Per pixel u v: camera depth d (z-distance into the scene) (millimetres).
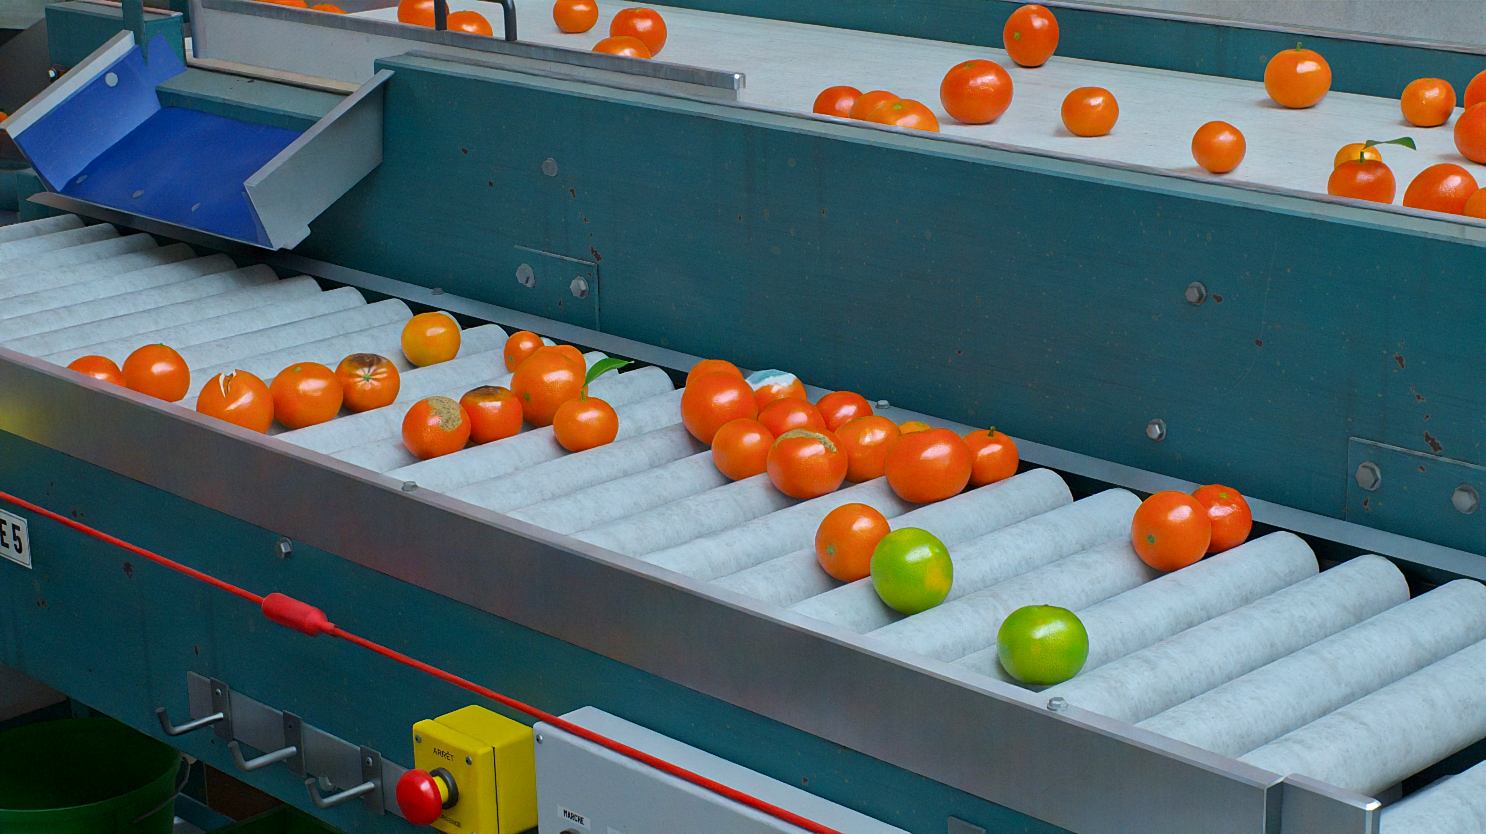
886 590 1922
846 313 2391
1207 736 1710
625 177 2562
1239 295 2083
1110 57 2973
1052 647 1776
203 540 2221
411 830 2093
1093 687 1769
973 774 1641
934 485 2127
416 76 2757
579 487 2239
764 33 3227
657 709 1846
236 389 2329
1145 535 1990
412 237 2820
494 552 1938
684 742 1833
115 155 3044
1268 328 2070
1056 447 2249
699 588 1797
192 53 3205
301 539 2114
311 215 2781
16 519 2441
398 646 2052
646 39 3047
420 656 2034
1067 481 2217
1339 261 2011
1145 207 2129
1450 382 1966
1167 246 2122
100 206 3201
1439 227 1969
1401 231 1969
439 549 1986
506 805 1935
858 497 2149
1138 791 1549
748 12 3359
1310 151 2495
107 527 2329
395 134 2803
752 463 2209
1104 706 1760
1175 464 2163
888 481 2151
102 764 3036
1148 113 2690
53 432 2358
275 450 2115
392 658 1975
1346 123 2614
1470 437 1964
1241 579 1972
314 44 2975
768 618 1745
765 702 1763
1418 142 2520
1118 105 2734
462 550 1965
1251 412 2099
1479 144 2403
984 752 1630
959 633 1888
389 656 1977
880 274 2351
